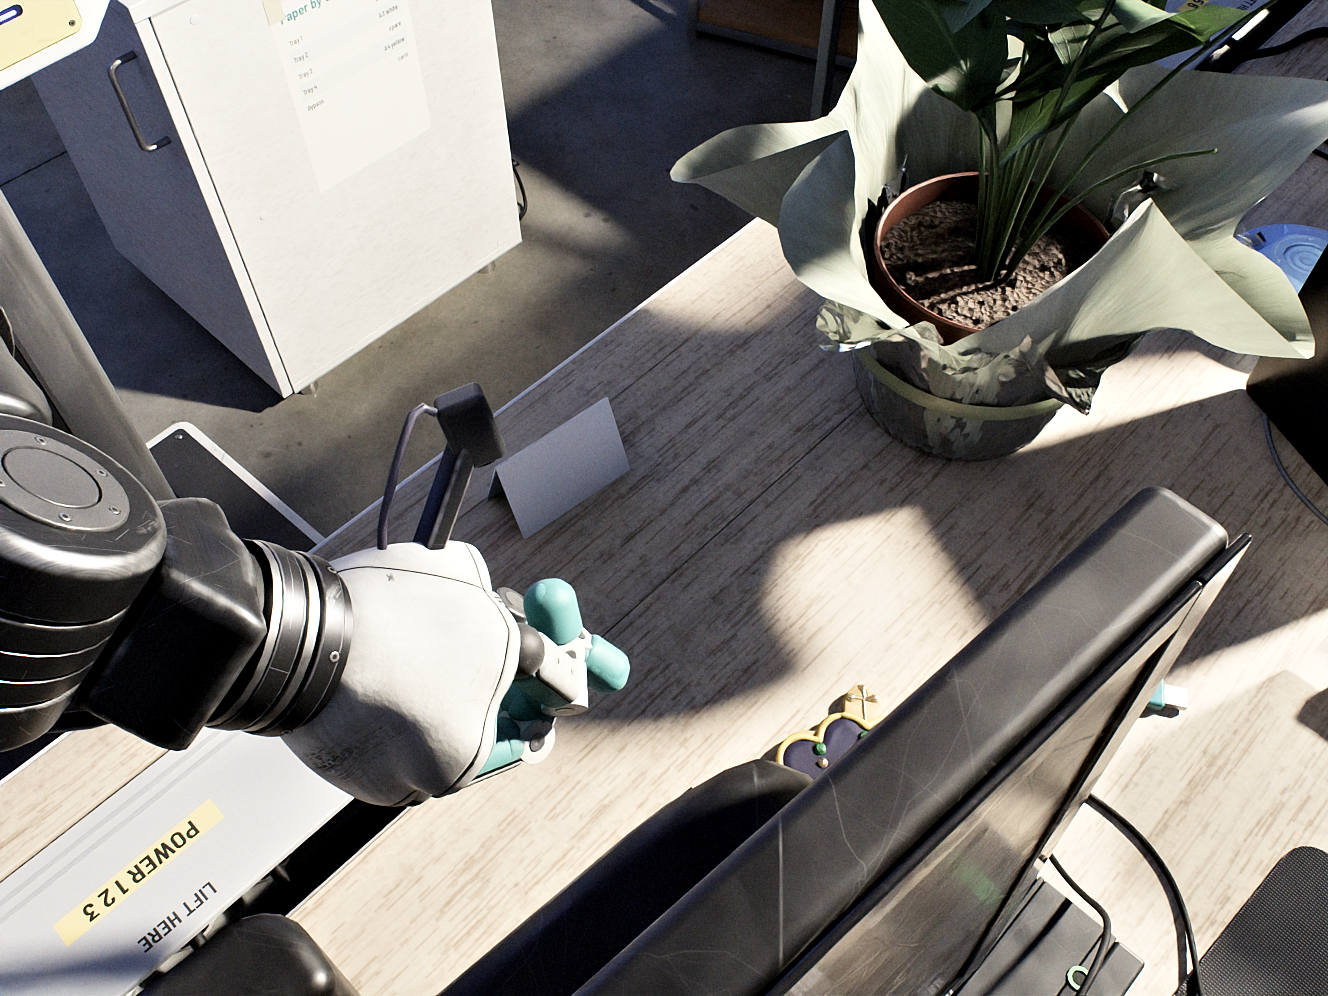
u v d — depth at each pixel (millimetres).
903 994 344
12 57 779
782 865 201
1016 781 220
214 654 339
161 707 344
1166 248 546
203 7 1450
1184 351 797
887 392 715
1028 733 216
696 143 2403
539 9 2695
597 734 641
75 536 304
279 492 1902
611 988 190
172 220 1789
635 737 639
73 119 1845
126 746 641
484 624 392
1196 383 780
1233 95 696
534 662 404
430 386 2030
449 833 610
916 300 683
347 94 1686
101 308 2154
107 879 599
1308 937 569
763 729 641
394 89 1744
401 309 2033
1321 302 690
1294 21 1018
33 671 308
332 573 380
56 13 785
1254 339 552
